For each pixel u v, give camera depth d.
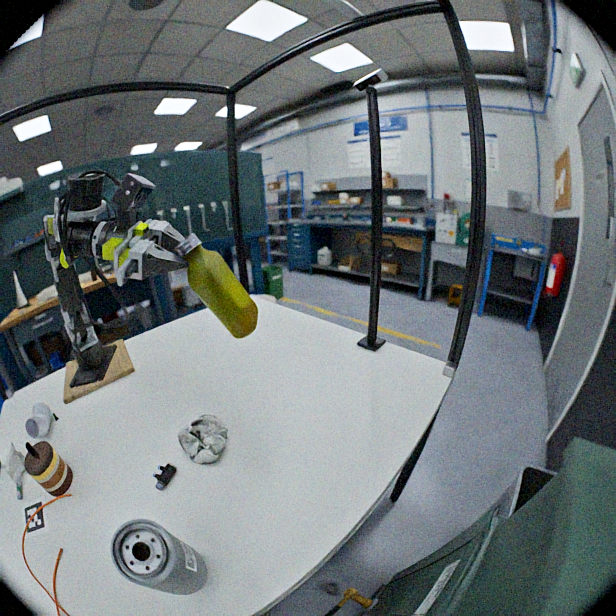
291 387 0.535
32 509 0.141
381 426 0.419
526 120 1.489
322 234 4.044
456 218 2.389
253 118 3.915
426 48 1.385
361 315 2.609
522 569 0.063
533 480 0.415
